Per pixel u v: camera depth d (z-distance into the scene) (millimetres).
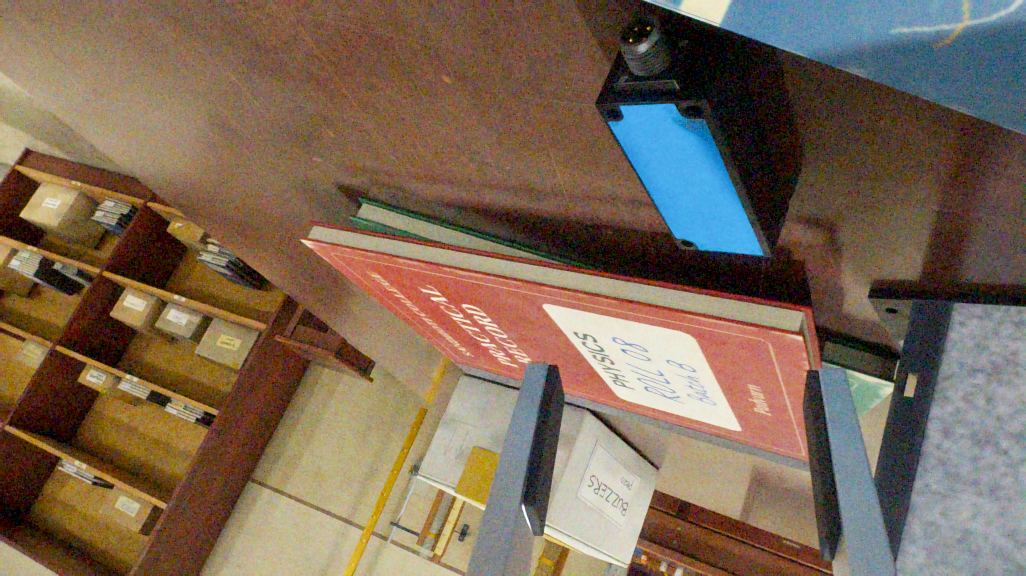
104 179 4018
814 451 127
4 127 4066
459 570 2989
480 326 434
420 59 250
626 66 193
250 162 407
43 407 3596
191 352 3812
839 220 241
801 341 275
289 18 259
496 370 528
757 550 2013
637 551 2247
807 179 228
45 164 4208
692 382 372
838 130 203
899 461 237
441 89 261
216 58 309
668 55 184
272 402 3423
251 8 263
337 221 442
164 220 3945
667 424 473
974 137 186
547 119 252
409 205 373
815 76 188
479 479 655
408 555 3072
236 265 3614
